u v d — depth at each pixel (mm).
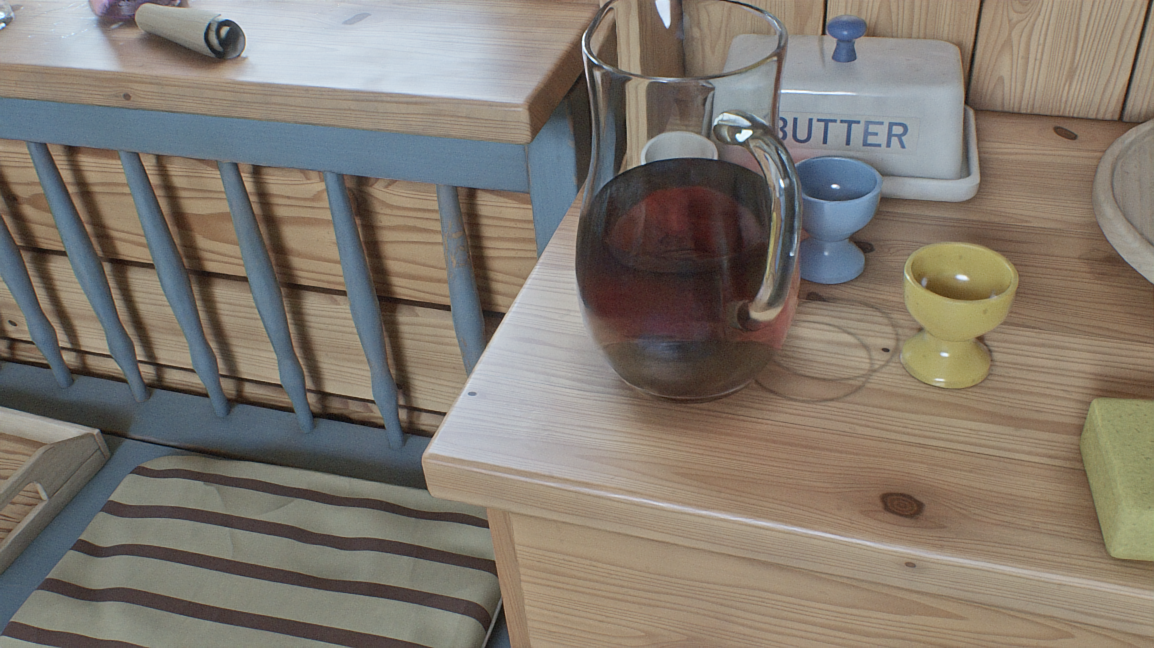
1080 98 680
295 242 1012
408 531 938
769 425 487
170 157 1002
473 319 939
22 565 996
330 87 681
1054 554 420
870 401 495
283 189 975
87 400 1179
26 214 1106
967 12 669
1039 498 442
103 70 729
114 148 940
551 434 492
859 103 610
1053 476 451
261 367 1140
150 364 1211
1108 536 413
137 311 1146
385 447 1087
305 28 761
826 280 566
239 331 1115
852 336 532
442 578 891
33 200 1089
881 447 471
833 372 512
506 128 655
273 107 701
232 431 1122
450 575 893
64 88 747
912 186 618
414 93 665
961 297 504
